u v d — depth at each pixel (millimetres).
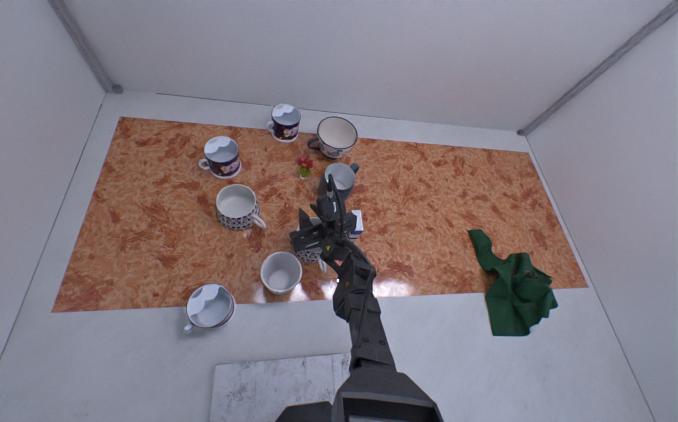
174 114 840
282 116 883
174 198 728
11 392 508
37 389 517
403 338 698
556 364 755
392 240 812
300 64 807
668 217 733
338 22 709
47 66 609
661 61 757
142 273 637
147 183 730
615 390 759
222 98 896
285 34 726
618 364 795
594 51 840
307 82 865
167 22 679
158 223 692
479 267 835
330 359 628
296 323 661
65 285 595
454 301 771
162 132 805
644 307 774
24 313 561
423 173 950
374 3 675
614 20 757
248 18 684
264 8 667
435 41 774
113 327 582
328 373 615
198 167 781
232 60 781
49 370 532
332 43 758
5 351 531
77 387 530
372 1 670
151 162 758
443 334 724
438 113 1029
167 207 714
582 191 939
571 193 973
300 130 917
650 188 770
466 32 757
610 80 871
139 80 816
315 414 570
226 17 679
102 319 584
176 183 747
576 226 953
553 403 708
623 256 824
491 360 722
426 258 810
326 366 620
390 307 726
